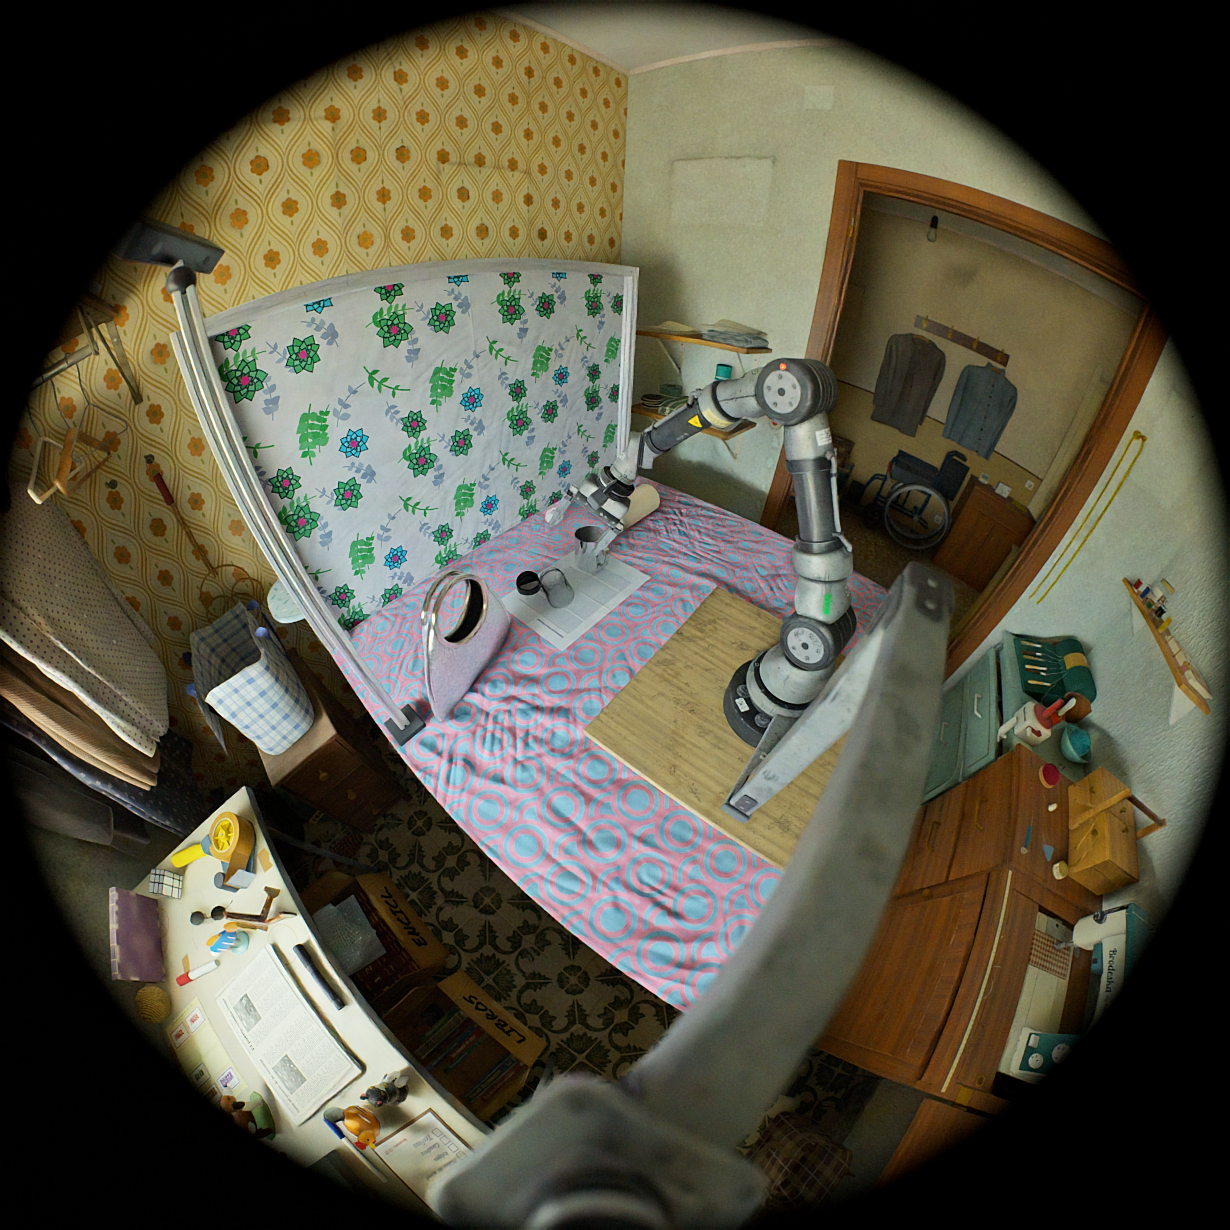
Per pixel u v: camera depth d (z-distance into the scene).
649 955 0.389
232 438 0.219
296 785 0.803
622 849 0.492
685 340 1.120
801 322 1.029
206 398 0.178
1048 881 0.405
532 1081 0.645
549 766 0.577
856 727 0.134
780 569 0.942
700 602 0.844
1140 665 0.509
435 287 0.506
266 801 0.971
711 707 0.644
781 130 0.547
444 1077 0.564
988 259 1.112
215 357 0.292
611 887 0.454
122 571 0.484
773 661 0.520
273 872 0.482
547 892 0.445
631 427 1.810
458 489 0.823
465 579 0.558
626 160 0.882
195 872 0.421
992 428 1.795
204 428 0.320
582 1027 0.794
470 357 0.657
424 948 0.822
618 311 0.878
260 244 0.395
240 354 0.322
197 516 0.634
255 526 0.463
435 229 0.698
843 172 0.558
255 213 0.330
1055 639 0.911
